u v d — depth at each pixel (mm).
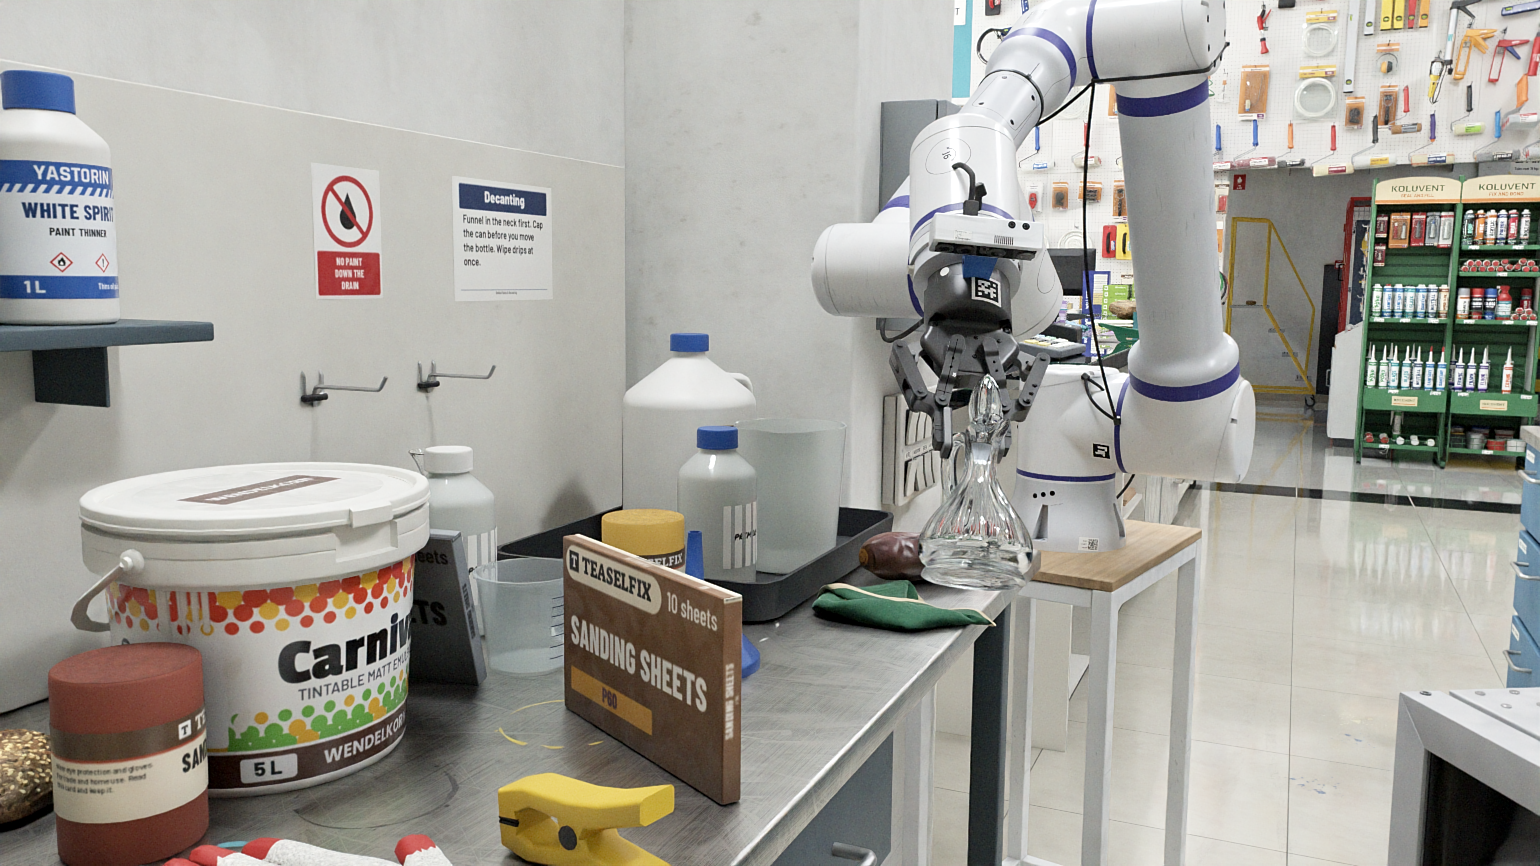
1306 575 5154
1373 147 8246
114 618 833
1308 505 6773
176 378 1110
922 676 1110
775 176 1769
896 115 1789
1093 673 1745
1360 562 5407
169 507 823
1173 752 2127
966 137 1092
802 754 914
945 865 2569
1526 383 8274
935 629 1243
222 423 1160
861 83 1716
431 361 1433
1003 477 3178
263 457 1209
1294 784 3010
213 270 1141
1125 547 1938
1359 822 2805
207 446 1146
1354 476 7808
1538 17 7905
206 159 1126
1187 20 1492
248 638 808
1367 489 7322
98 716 716
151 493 874
